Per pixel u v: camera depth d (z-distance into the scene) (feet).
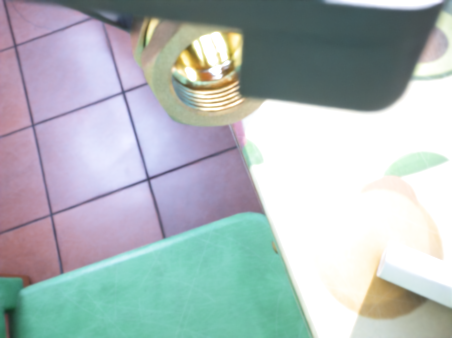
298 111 0.992
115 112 3.907
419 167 0.913
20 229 3.731
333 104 0.189
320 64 0.175
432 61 0.973
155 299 1.970
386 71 0.171
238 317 1.889
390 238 0.882
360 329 0.845
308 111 0.988
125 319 1.968
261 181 0.959
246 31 0.167
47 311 2.038
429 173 0.906
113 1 0.172
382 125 0.951
